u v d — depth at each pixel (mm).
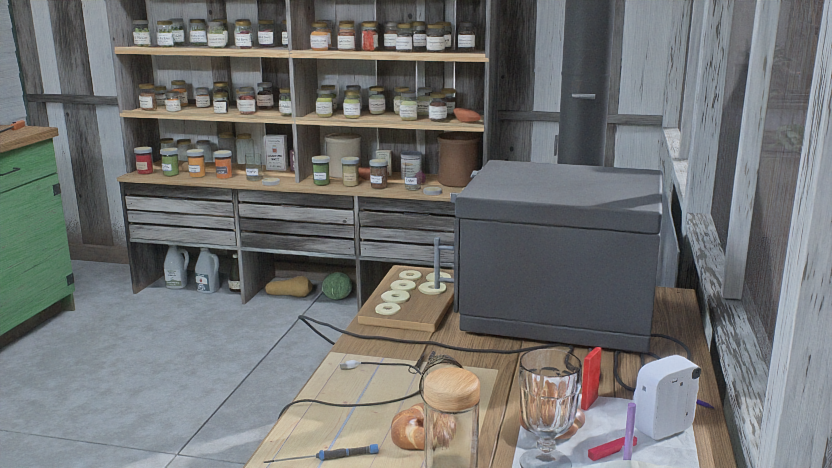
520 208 1547
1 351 3517
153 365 3385
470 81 3811
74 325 3767
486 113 3486
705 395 1439
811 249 981
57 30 4228
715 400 1422
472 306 1639
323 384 1480
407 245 3688
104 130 4348
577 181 1687
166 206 3918
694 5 2841
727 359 1488
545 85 3737
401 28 3809
